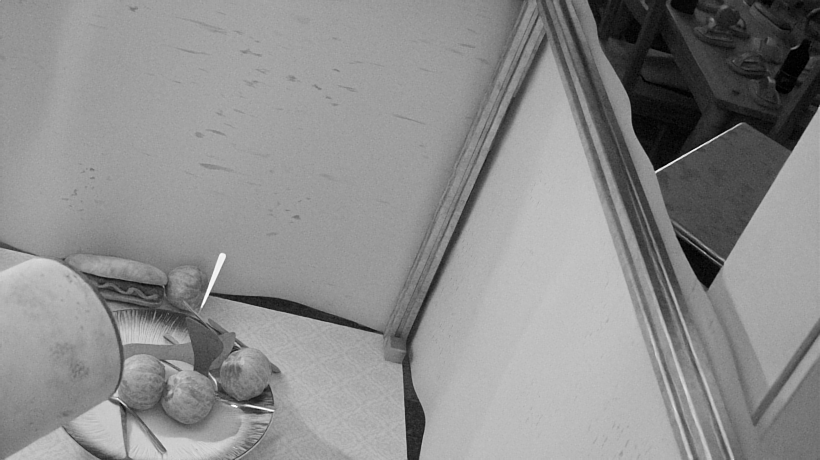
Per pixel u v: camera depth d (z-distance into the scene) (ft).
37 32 4.908
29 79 5.036
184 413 4.664
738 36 11.367
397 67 5.060
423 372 5.550
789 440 2.768
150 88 5.077
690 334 2.835
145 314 5.072
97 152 5.236
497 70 4.969
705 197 6.573
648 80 12.214
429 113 5.208
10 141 5.216
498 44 4.999
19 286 2.499
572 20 4.324
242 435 4.718
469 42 4.999
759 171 7.109
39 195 5.335
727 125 10.172
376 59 5.031
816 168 2.775
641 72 12.353
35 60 4.982
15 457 4.520
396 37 4.970
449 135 5.261
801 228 2.776
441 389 5.292
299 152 5.286
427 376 5.507
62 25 4.870
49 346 2.441
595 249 3.781
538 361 4.023
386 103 5.169
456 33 4.976
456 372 4.983
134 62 4.987
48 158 5.222
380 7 4.880
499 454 4.180
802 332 2.663
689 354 2.794
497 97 4.982
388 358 5.713
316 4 4.839
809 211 2.759
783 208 2.879
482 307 4.840
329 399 5.368
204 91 5.082
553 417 3.803
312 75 5.041
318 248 5.659
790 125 9.824
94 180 5.331
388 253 5.647
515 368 4.198
